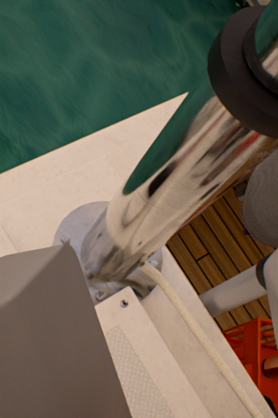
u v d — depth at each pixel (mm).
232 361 544
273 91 249
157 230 397
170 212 367
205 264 1494
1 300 62
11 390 62
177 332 539
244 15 265
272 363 1375
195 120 291
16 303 63
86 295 90
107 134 812
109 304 483
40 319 69
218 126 278
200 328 513
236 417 525
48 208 547
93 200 564
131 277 537
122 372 464
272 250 1571
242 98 249
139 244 427
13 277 71
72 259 86
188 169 318
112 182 577
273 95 252
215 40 266
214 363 511
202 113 284
